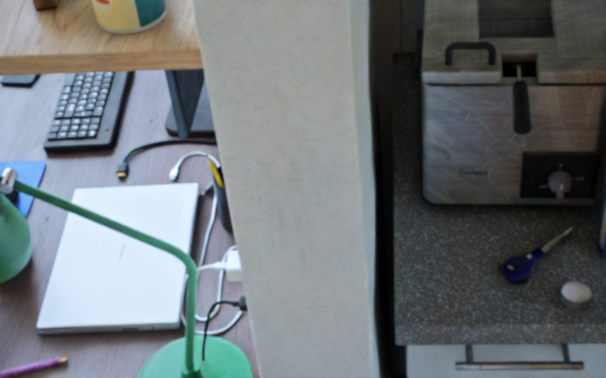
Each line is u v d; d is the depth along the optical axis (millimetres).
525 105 1279
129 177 1873
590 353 1419
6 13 1127
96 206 1792
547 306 1347
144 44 1059
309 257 1153
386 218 2073
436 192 1472
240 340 1566
